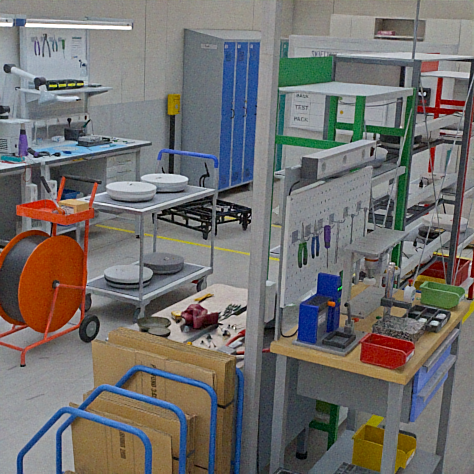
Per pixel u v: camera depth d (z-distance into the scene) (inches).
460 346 216.16
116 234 309.95
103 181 285.53
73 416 112.81
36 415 168.11
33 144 280.75
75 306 205.30
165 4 346.86
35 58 279.59
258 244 114.82
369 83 198.57
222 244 303.32
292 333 120.86
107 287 223.82
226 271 270.90
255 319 117.50
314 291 172.28
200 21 373.24
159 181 230.18
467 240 235.36
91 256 280.25
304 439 155.07
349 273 127.97
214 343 130.38
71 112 304.73
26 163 244.91
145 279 223.70
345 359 112.37
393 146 193.89
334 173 127.04
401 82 218.81
